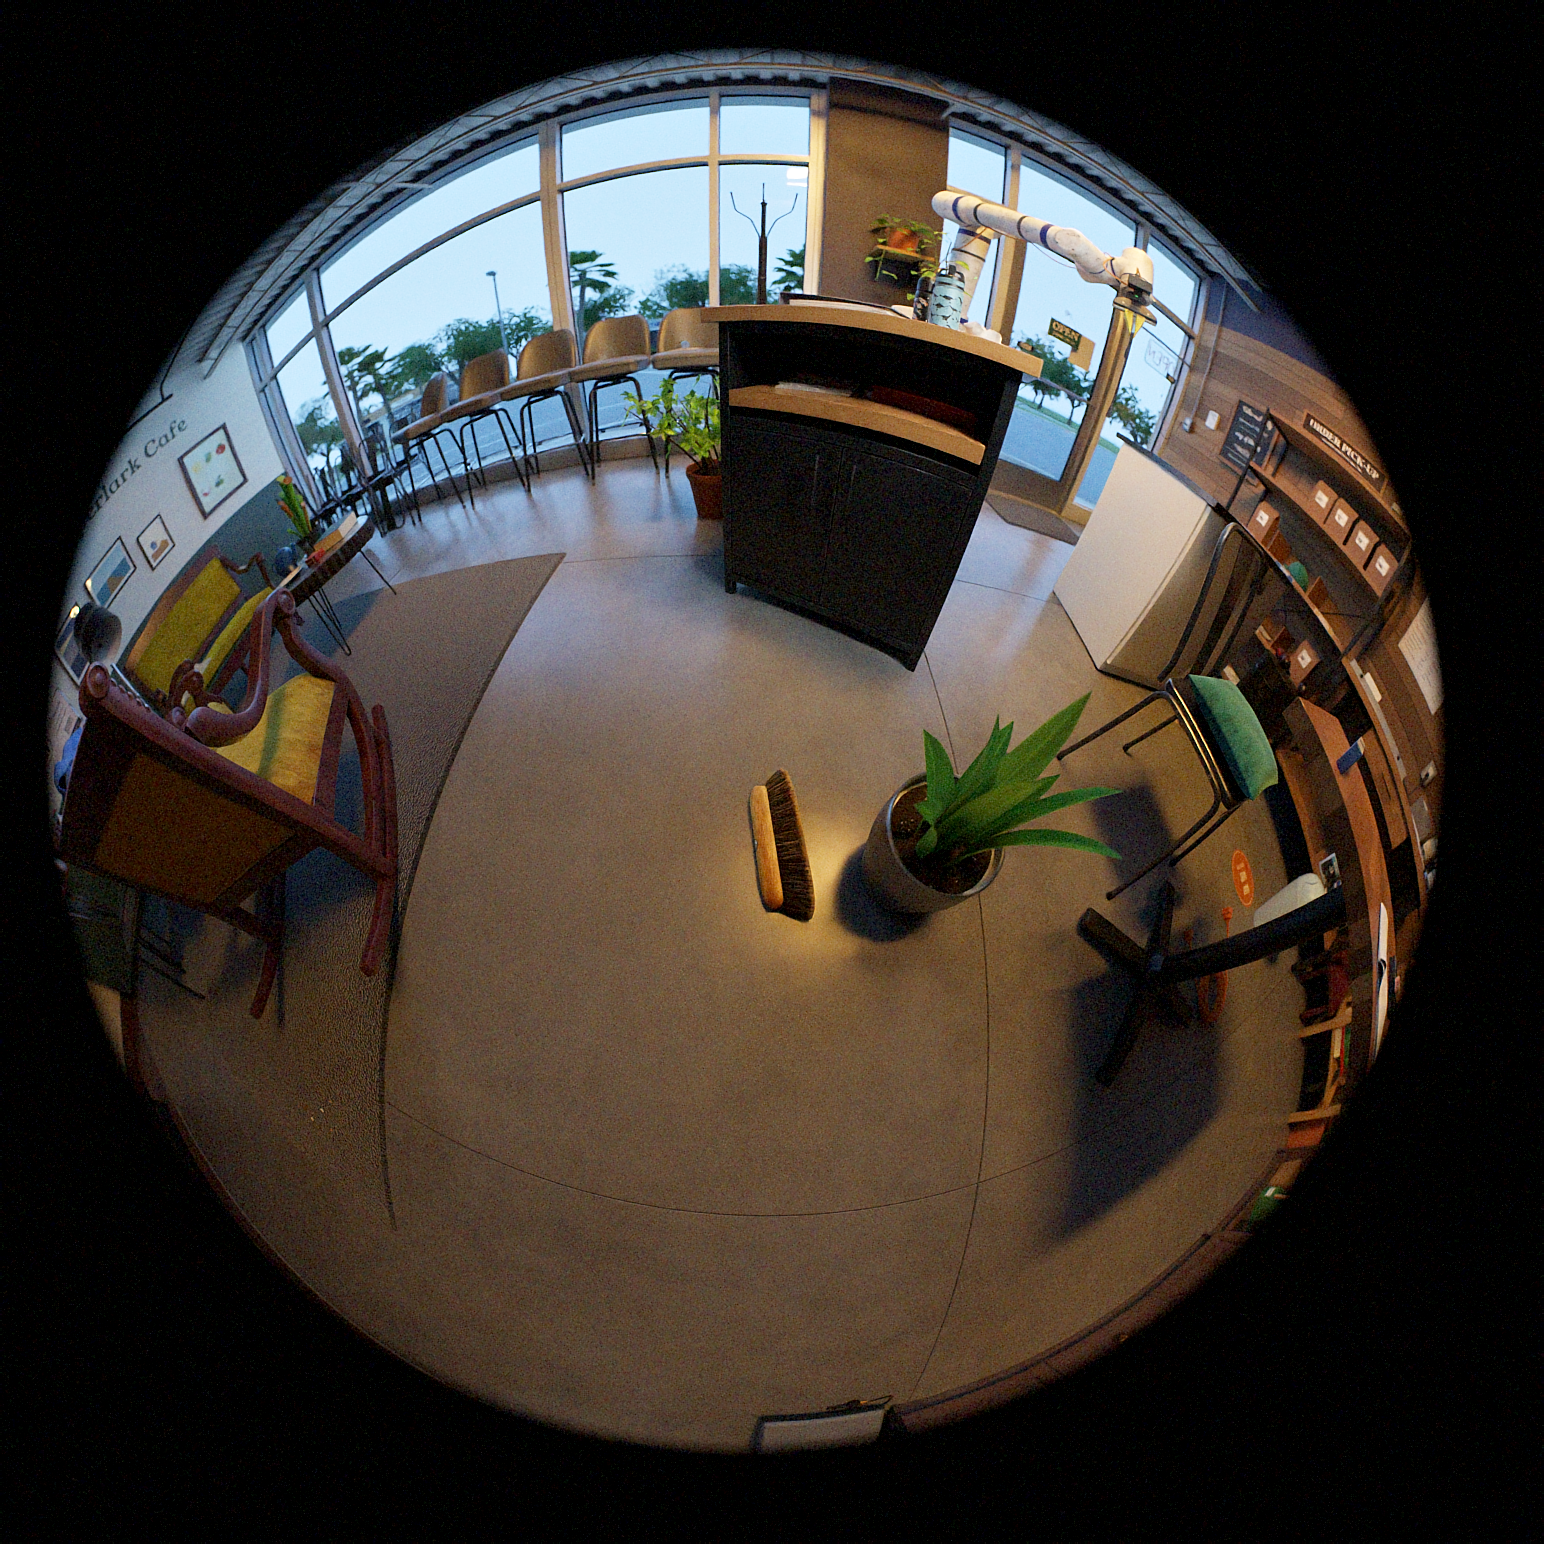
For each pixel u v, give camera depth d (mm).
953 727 1032
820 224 816
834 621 1250
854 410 645
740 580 1245
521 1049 595
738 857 843
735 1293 286
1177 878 741
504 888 782
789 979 707
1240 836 776
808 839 865
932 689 1104
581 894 788
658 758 971
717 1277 317
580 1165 465
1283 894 449
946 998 668
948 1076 574
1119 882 764
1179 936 643
